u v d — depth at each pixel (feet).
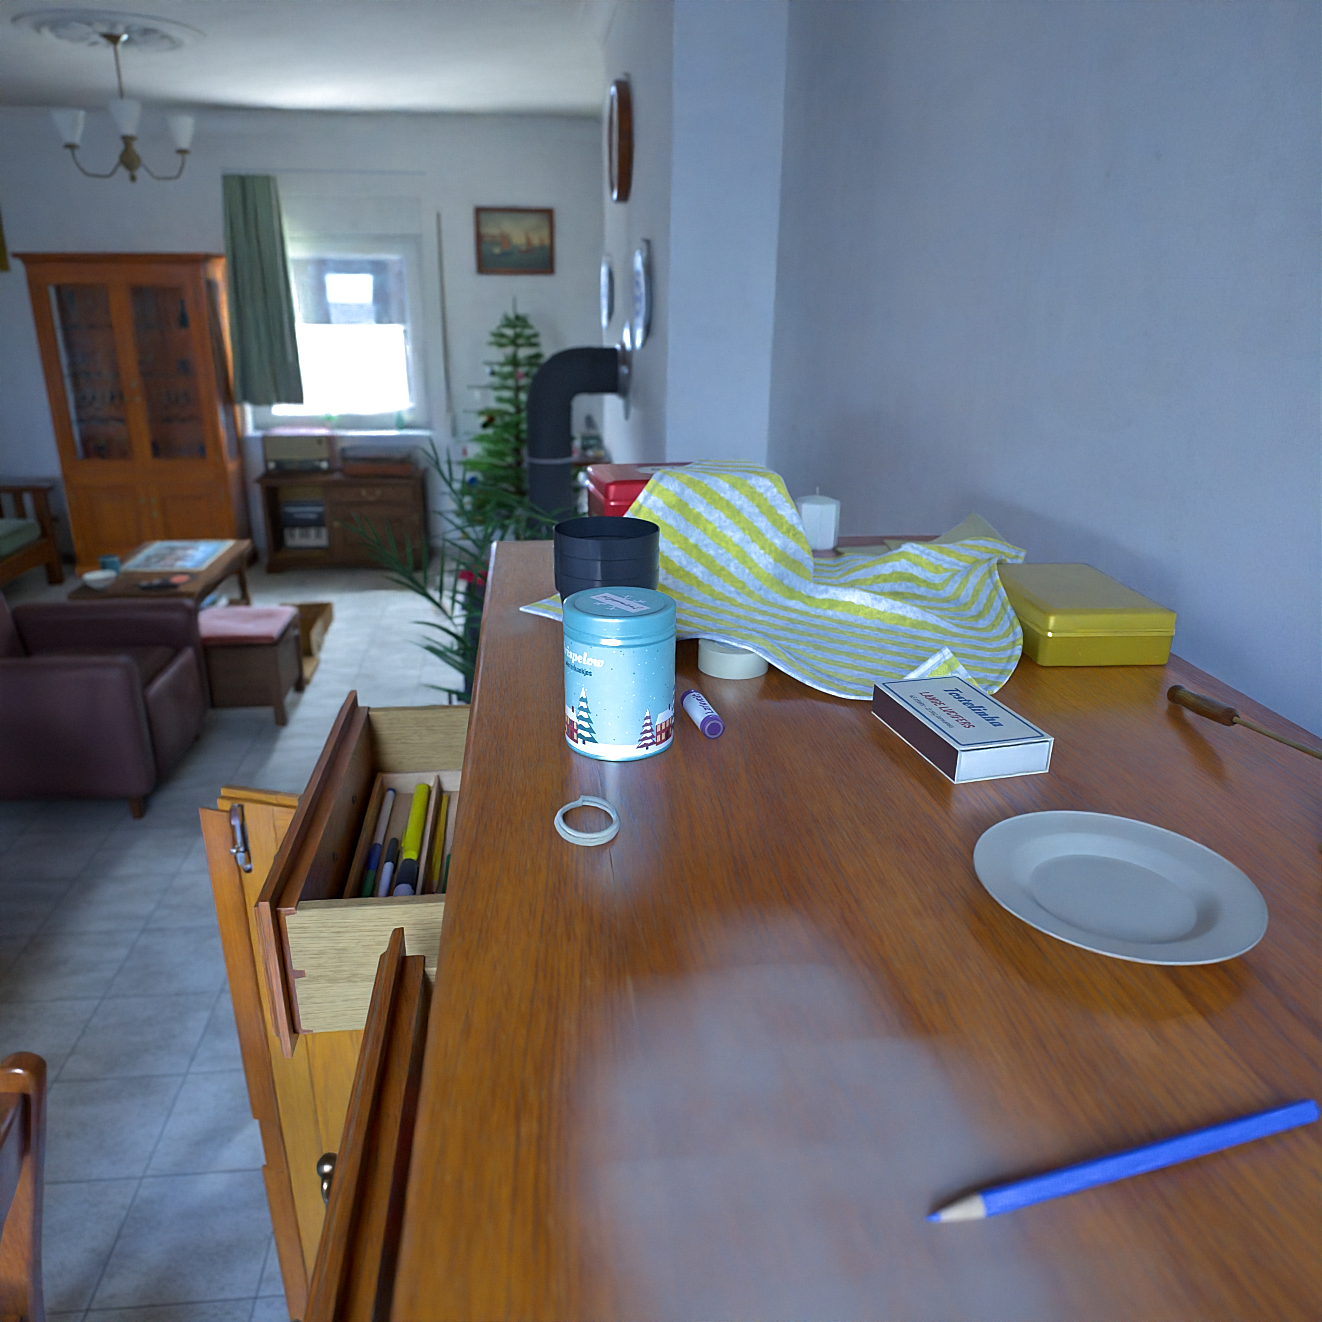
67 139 13.461
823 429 6.281
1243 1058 1.194
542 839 1.657
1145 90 2.903
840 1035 1.225
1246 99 2.491
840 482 5.969
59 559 20.315
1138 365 2.998
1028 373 3.670
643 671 1.881
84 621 12.641
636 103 9.033
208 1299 6.027
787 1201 1.001
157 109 18.923
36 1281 3.980
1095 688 2.328
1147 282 2.937
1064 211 3.378
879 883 1.548
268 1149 4.345
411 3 11.789
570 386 10.427
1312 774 1.919
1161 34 2.816
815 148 6.244
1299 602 2.386
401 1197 1.599
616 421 12.111
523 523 4.675
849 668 2.407
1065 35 3.321
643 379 9.130
